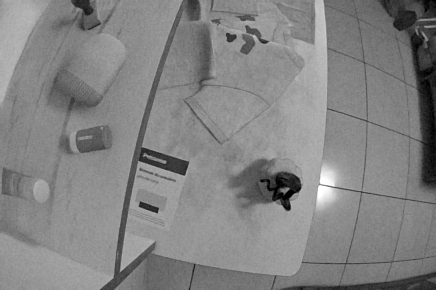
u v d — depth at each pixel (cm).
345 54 132.4
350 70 130.6
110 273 23.8
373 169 121.3
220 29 50.2
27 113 26.8
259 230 46.7
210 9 53.9
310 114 50.3
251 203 47.5
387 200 118.3
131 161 25.8
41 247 23.3
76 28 28.7
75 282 19.0
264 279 113.0
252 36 50.3
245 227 46.8
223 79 50.9
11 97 27.2
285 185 39.3
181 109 50.3
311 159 48.8
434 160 121.8
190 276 113.4
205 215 47.2
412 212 116.6
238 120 49.5
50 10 29.7
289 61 51.1
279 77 51.0
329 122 125.4
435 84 115.7
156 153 48.6
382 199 118.5
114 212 24.9
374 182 120.1
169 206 47.0
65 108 26.8
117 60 23.7
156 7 28.9
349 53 132.6
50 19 29.3
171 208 47.0
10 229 23.2
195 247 46.2
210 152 49.0
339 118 125.8
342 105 127.0
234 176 48.3
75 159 25.8
